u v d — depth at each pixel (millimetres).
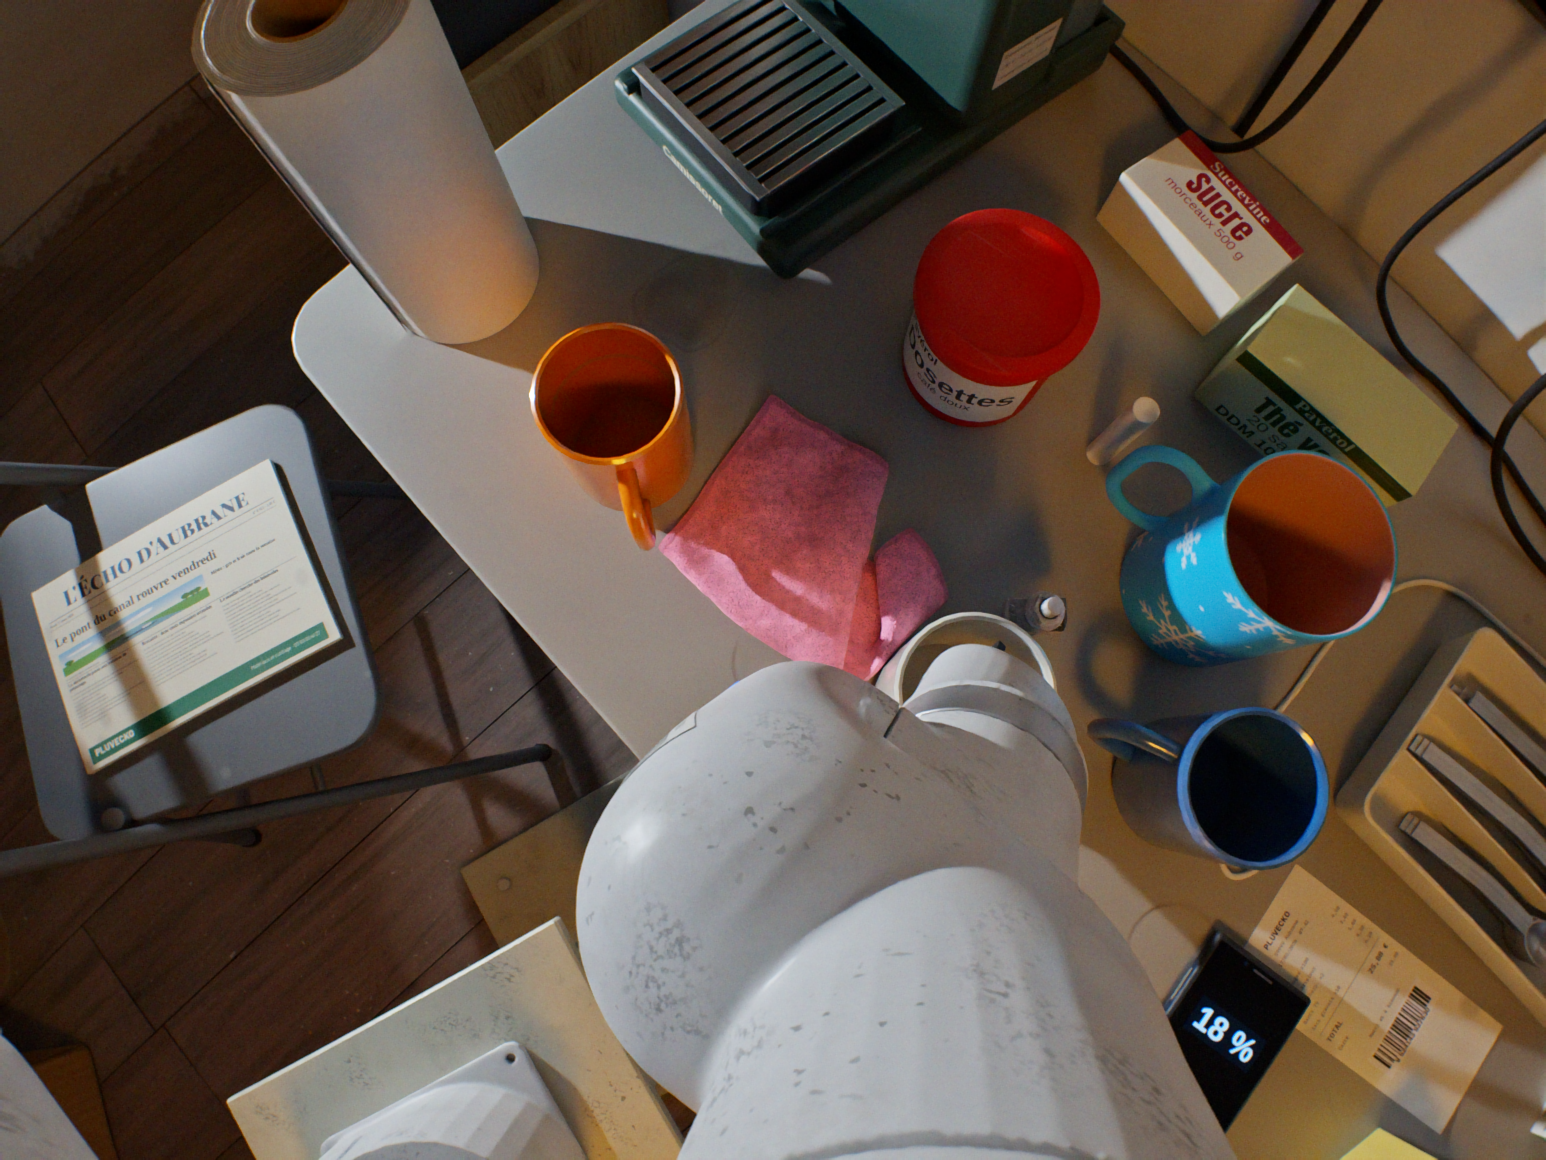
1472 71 410
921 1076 84
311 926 1153
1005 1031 93
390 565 1246
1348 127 506
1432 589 507
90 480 807
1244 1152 447
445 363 532
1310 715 493
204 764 747
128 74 1314
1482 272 498
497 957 435
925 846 145
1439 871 472
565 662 498
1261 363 462
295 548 776
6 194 1295
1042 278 448
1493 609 505
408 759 1196
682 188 555
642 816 149
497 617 1232
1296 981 465
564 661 498
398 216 404
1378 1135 442
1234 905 473
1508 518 502
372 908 1158
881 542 512
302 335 537
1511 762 458
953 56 469
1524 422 529
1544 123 338
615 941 142
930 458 521
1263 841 421
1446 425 455
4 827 1172
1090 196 555
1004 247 451
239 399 1295
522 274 515
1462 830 463
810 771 149
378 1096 421
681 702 494
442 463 520
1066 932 129
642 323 537
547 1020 429
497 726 1204
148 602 767
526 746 1199
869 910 133
